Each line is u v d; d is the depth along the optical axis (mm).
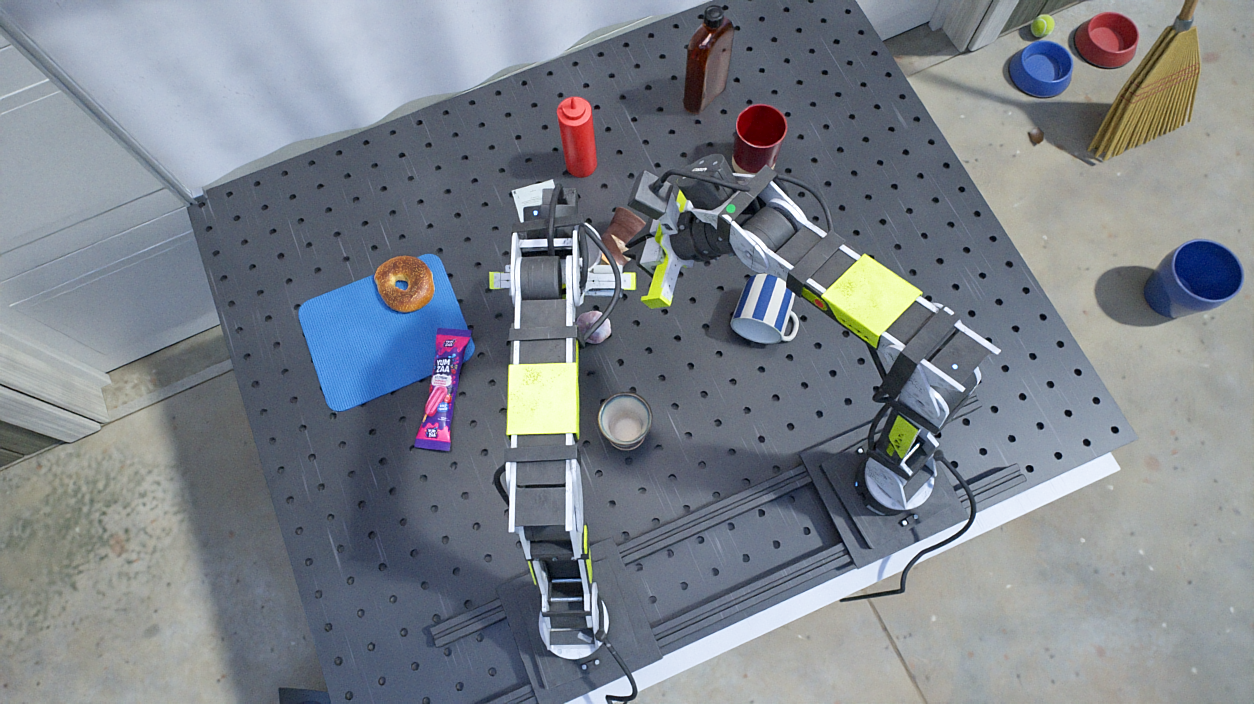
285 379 1352
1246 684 1986
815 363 1334
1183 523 2107
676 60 1523
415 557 1257
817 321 1356
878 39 1524
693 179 940
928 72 2548
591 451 1300
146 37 1165
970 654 2024
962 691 1999
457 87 1504
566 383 828
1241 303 2286
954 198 1418
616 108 1494
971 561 2093
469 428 1317
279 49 1277
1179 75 2265
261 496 2198
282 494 1293
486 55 1471
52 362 2102
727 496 1272
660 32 1543
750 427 1304
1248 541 2088
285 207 1451
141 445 2251
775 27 1539
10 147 1513
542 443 809
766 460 1287
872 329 835
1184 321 2275
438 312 1376
